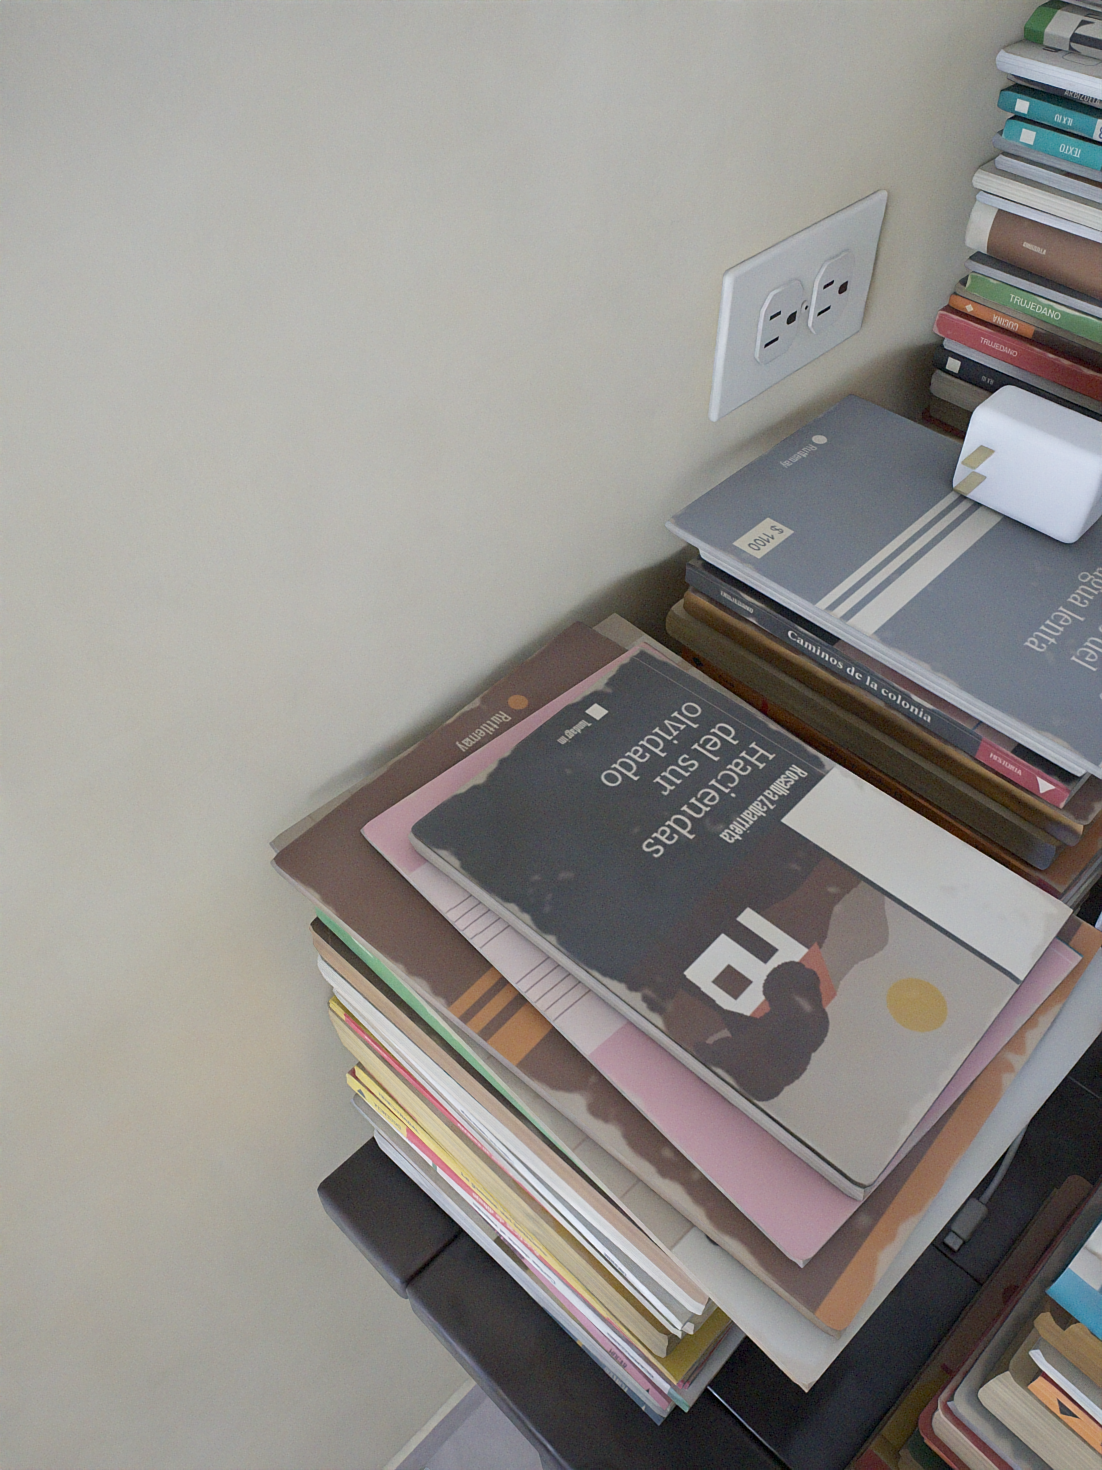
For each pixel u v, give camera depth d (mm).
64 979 404
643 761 425
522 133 351
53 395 286
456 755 447
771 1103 335
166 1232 551
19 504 295
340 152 309
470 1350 540
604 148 379
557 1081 357
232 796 418
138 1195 515
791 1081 340
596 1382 531
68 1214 482
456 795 414
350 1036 514
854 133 480
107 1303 546
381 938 392
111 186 269
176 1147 517
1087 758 395
